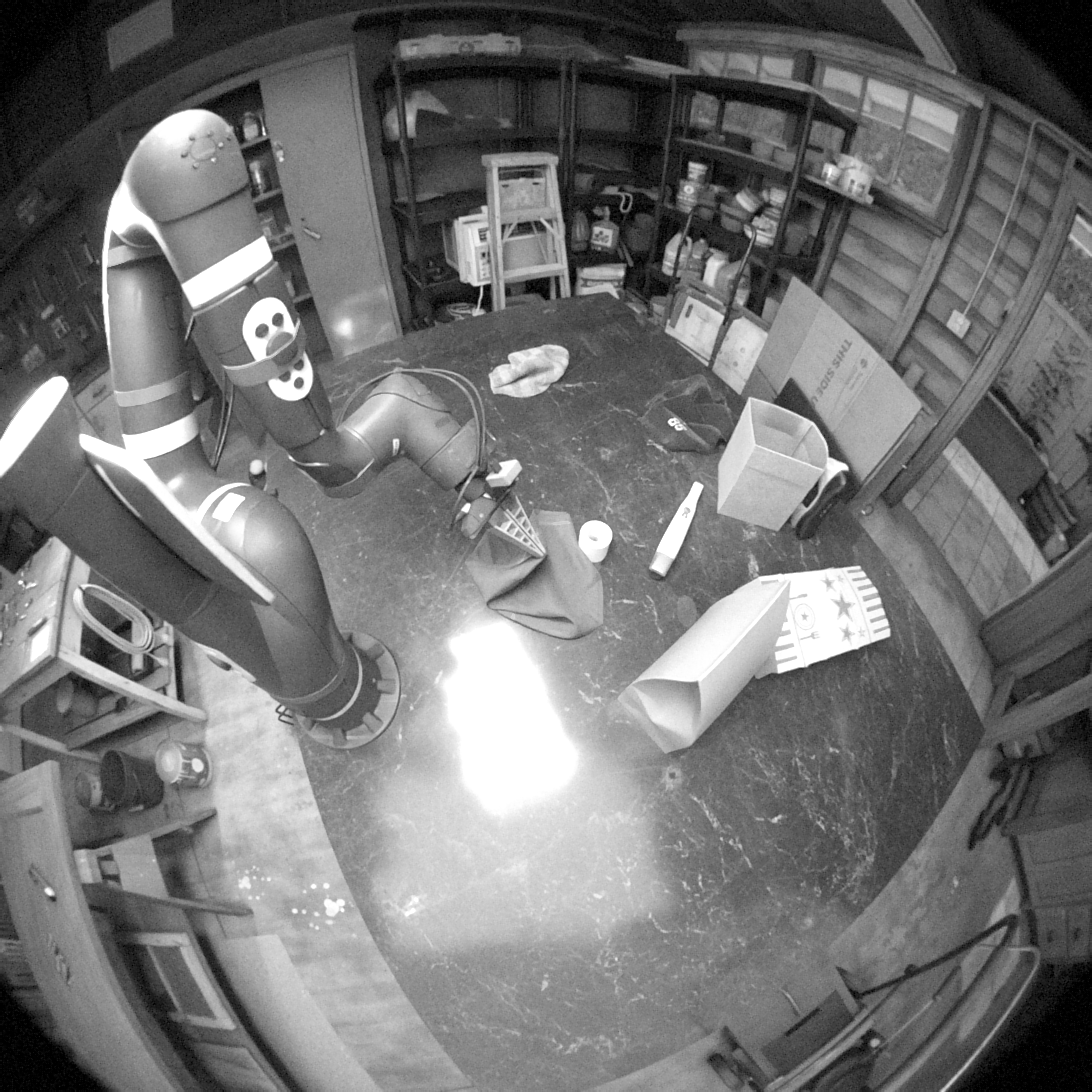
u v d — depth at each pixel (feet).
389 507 2.655
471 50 2.907
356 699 1.723
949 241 2.543
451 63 2.985
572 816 1.669
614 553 2.469
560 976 1.181
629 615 2.250
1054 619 2.561
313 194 4.201
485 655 2.123
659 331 4.000
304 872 2.946
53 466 0.370
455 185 6.200
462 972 1.181
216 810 3.145
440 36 2.531
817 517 2.308
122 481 0.446
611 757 1.829
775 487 2.263
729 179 5.411
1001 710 2.994
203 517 1.067
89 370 3.585
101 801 2.440
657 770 1.783
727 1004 0.974
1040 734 2.103
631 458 2.905
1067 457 4.576
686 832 1.595
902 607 2.210
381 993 2.204
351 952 2.470
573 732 1.903
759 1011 1.414
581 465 2.859
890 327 4.511
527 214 4.966
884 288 4.230
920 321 3.910
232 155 0.494
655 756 1.823
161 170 0.365
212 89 1.726
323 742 1.787
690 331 6.616
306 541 1.261
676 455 2.934
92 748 3.088
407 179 4.477
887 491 5.712
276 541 1.141
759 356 5.144
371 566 2.408
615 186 6.313
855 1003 1.184
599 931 1.326
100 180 1.860
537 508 2.650
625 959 1.224
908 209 2.801
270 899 2.664
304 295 5.664
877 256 4.007
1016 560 5.037
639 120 6.000
